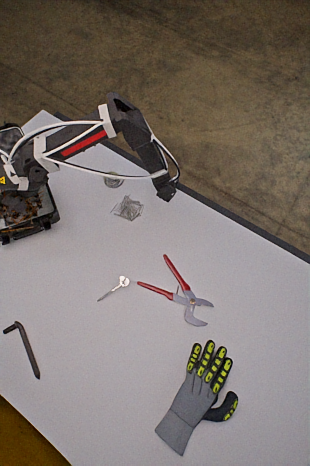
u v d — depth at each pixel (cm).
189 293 89.6
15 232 95.9
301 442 75.8
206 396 75.6
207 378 76.7
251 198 210.9
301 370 82.3
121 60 272.4
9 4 301.5
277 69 269.1
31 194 82.1
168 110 246.9
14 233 96.0
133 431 75.9
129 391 79.5
